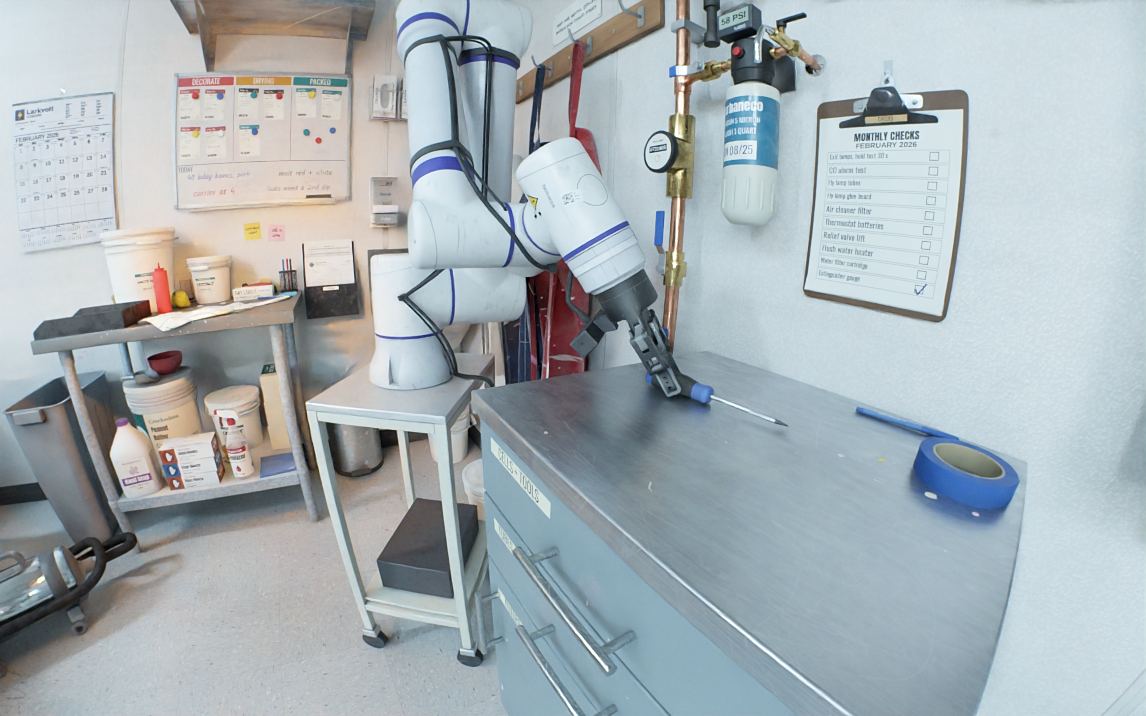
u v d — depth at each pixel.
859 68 0.453
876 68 0.432
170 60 1.132
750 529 0.286
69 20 0.827
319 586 1.166
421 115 0.574
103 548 0.864
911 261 0.450
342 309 1.771
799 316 0.627
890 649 0.166
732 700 0.214
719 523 0.295
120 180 1.168
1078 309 0.279
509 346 1.423
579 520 0.365
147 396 1.174
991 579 0.194
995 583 0.190
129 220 1.235
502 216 0.558
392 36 1.587
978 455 0.326
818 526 0.282
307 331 1.786
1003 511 0.261
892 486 0.325
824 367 0.597
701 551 0.266
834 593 0.215
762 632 0.195
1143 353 0.217
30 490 1.142
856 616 0.194
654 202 0.882
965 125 0.350
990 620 0.164
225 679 0.768
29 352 1.080
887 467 0.359
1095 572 0.249
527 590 0.509
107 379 1.315
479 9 0.682
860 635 0.180
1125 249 0.224
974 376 0.398
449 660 0.971
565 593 0.411
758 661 0.187
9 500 1.077
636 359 1.009
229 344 1.603
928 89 0.381
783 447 0.413
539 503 0.434
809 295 0.597
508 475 0.505
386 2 1.515
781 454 0.398
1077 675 0.239
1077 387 0.285
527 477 0.454
